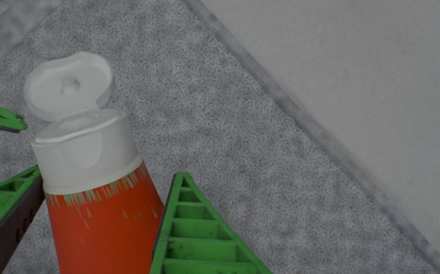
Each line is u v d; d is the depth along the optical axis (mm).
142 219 268
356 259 565
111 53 585
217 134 577
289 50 586
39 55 587
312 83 583
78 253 267
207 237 234
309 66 584
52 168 259
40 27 589
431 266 562
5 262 229
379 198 569
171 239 218
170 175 575
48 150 257
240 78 581
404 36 585
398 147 576
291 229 568
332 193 570
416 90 580
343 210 569
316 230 568
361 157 576
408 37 584
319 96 582
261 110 578
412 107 579
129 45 586
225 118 578
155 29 586
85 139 257
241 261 214
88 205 259
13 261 571
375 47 584
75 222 262
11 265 571
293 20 588
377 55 584
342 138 578
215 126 578
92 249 266
